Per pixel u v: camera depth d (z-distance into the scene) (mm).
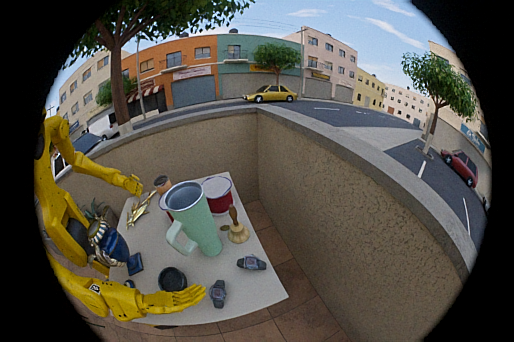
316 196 665
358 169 407
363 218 415
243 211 579
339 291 561
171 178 1074
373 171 340
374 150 424
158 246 407
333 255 602
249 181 1460
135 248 371
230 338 504
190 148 1019
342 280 540
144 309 133
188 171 1116
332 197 559
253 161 1343
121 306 93
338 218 543
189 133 952
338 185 513
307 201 749
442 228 118
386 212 320
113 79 885
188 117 871
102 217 241
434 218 150
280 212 1151
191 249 310
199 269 365
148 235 436
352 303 450
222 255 416
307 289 835
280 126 820
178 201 325
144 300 154
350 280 483
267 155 1119
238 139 1155
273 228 1341
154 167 951
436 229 138
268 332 562
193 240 324
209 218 327
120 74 954
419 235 198
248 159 1307
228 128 1065
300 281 899
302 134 650
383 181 311
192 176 1158
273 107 1027
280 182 1018
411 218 232
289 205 967
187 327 512
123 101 1230
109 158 688
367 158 366
